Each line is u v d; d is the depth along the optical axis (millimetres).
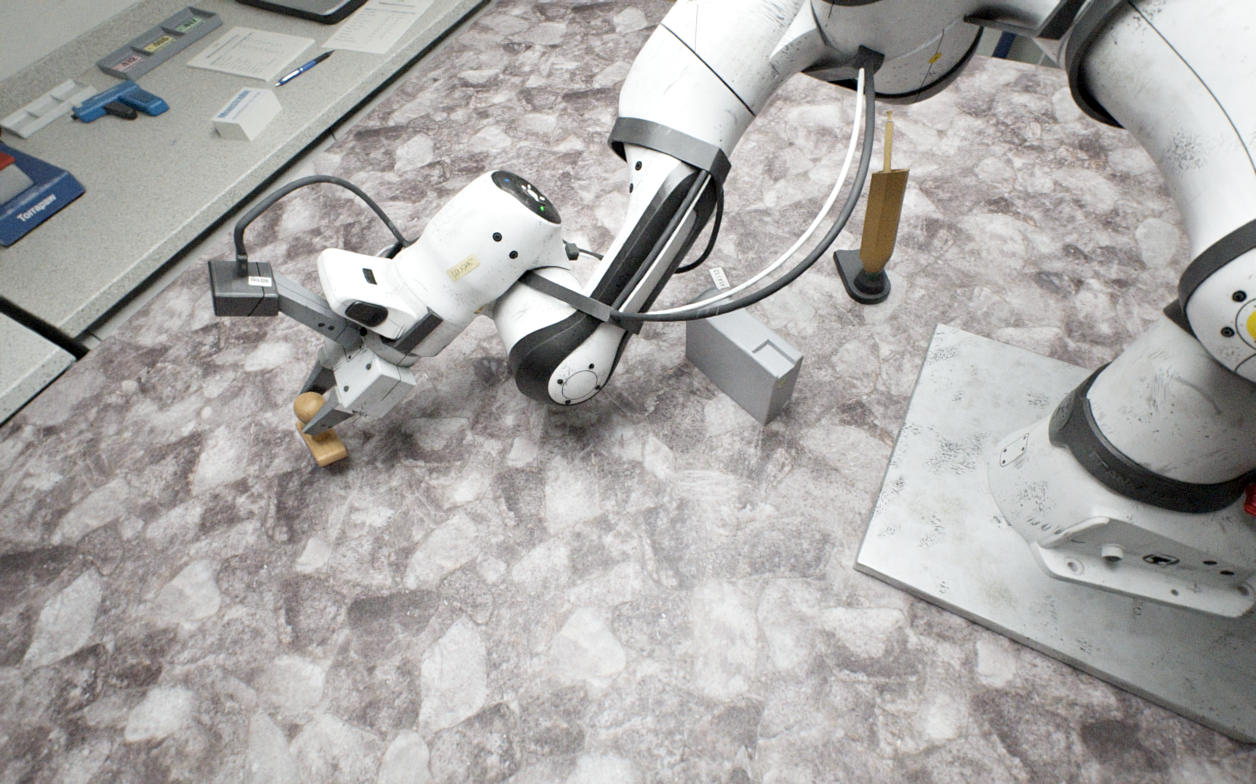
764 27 440
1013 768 474
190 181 986
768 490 612
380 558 606
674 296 758
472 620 567
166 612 594
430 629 566
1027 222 777
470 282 508
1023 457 540
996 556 543
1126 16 320
